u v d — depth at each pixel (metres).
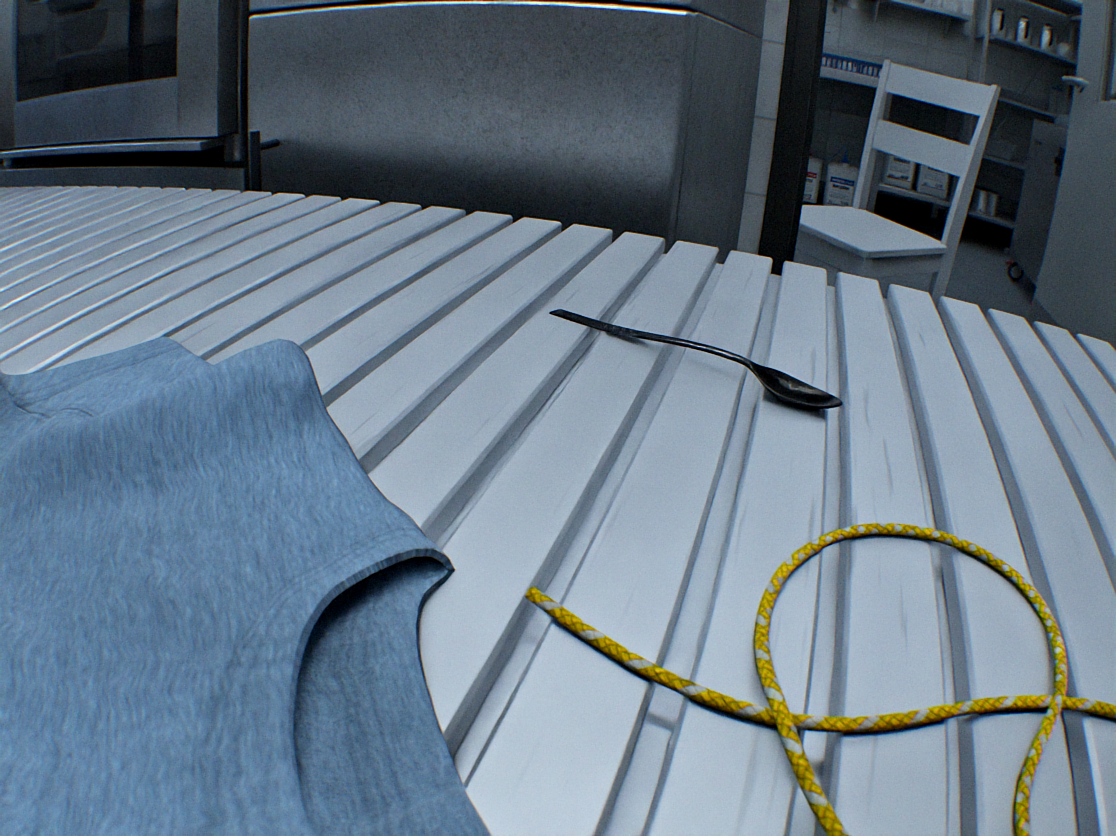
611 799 0.145
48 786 0.110
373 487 0.234
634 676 0.177
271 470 0.229
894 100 4.215
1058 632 0.182
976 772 0.147
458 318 0.371
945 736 0.157
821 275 0.489
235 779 0.125
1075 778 0.148
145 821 0.110
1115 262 1.525
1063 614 0.196
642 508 0.240
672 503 0.244
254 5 0.688
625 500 0.243
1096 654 0.178
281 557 0.197
